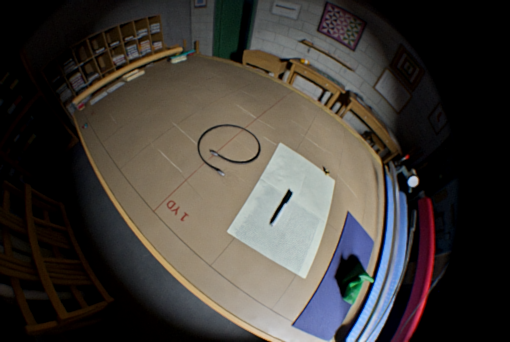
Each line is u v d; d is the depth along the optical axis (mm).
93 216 1205
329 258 348
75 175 1395
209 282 323
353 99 1044
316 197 437
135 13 898
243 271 339
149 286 996
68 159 1504
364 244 357
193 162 468
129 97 652
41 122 879
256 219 399
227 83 722
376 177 515
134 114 576
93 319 595
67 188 1307
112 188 415
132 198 406
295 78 1796
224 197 423
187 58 960
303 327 250
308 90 1803
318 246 366
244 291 315
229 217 399
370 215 414
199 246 362
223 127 545
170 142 501
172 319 881
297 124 596
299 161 497
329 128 624
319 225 395
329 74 1310
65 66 643
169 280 1039
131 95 662
